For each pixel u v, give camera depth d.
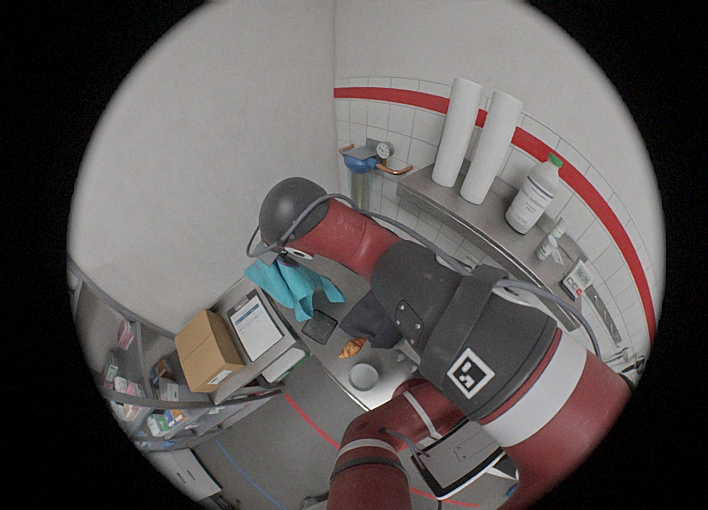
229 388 0.469
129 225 0.171
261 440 0.759
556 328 0.053
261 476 0.436
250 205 0.594
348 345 0.629
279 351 0.619
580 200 0.175
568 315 0.173
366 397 0.530
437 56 0.215
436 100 0.320
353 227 0.229
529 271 0.231
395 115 0.439
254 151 0.469
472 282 0.097
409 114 0.407
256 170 0.524
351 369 0.570
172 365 0.422
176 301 0.456
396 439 0.199
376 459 0.114
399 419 0.236
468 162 0.377
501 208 0.330
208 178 0.388
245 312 0.702
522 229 0.273
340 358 0.624
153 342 0.339
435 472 0.096
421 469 0.116
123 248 0.162
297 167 0.658
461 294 0.098
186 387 0.383
